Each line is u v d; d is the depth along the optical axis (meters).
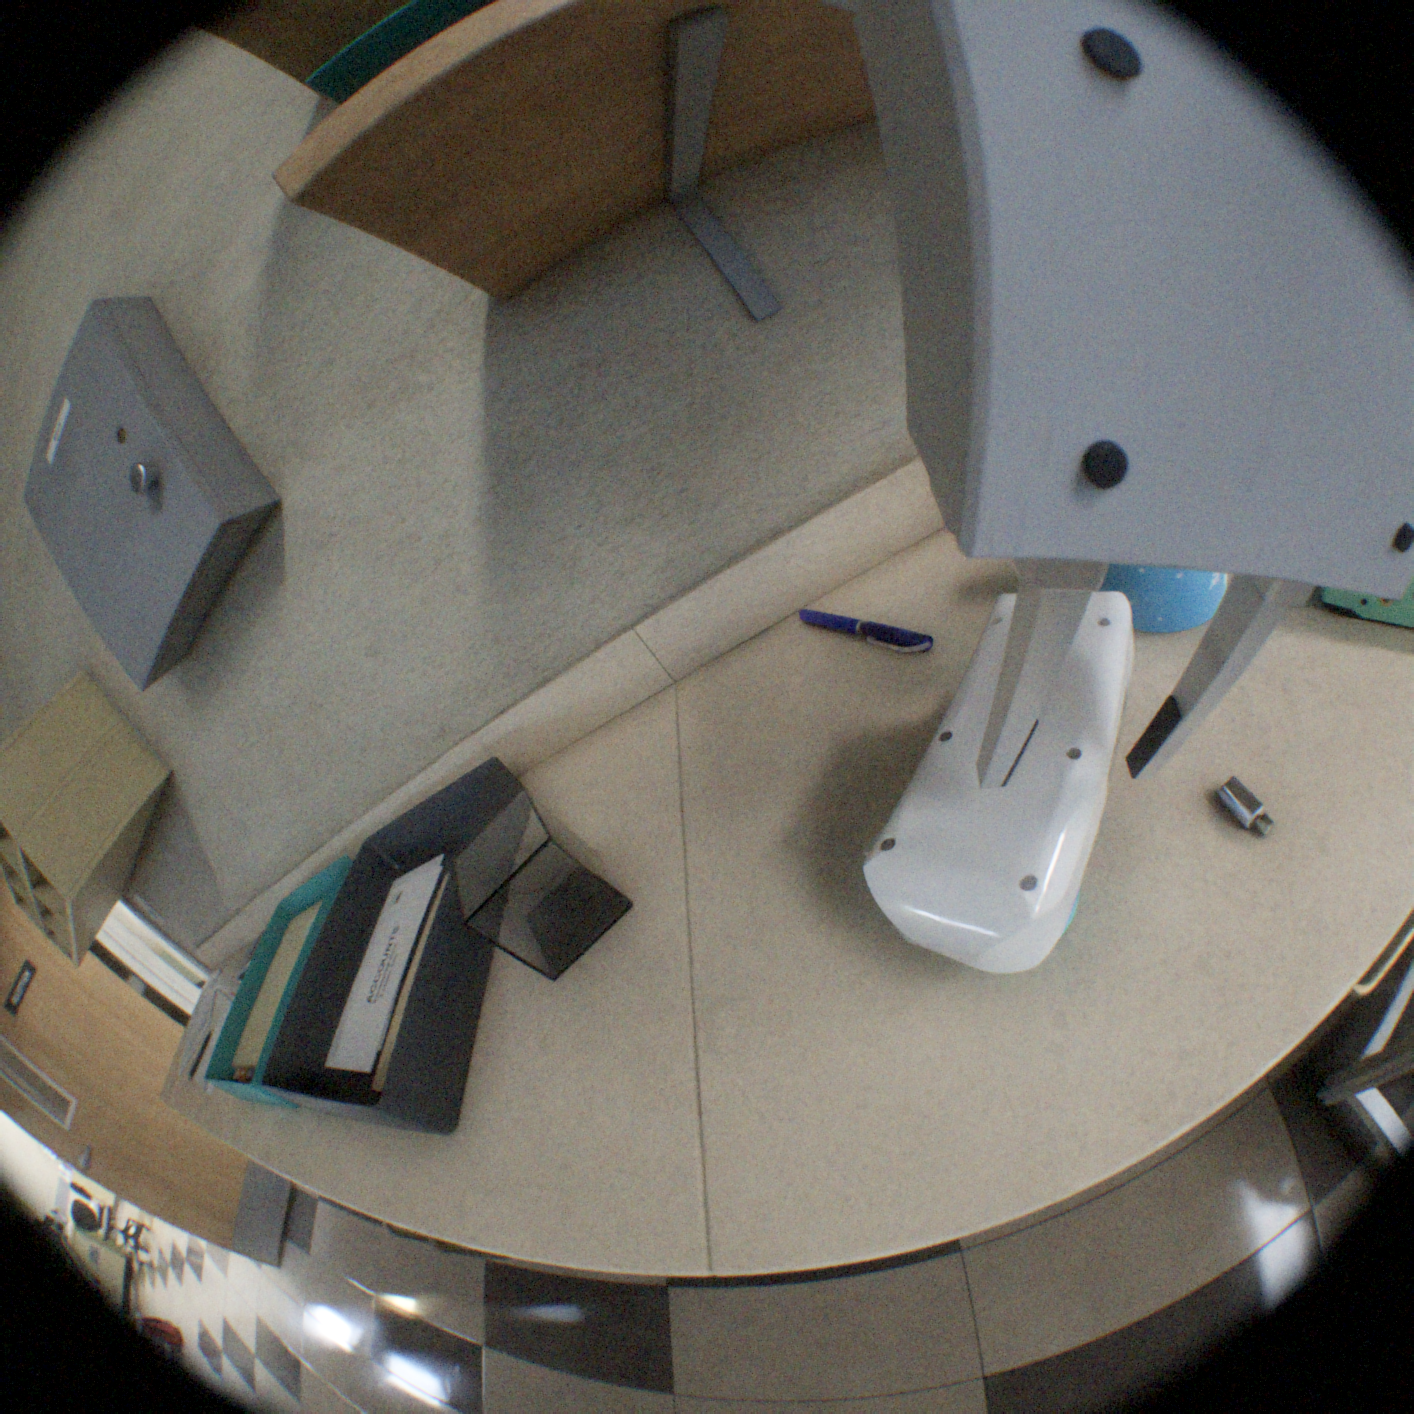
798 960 0.223
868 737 0.307
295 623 0.461
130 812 0.455
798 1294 0.501
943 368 0.053
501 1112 0.229
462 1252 0.252
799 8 0.075
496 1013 0.298
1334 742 0.104
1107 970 0.135
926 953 0.190
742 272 0.322
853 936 0.217
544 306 0.333
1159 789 0.166
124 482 0.260
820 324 0.352
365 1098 0.280
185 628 0.395
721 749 0.385
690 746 0.412
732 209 0.294
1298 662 0.137
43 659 0.420
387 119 0.073
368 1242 0.849
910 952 0.194
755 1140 0.162
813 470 0.422
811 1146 0.149
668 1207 0.150
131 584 0.315
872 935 0.212
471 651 0.496
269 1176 1.083
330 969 0.411
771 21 0.085
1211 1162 0.282
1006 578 0.331
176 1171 0.701
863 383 0.379
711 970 0.245
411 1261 0.770
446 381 0.358
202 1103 0.403
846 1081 0.165
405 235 0.154
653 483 0.423
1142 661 0.213
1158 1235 0.246
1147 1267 0.207
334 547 0.424
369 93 0.062
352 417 0.361
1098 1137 0.092
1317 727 0.115
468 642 0.491
